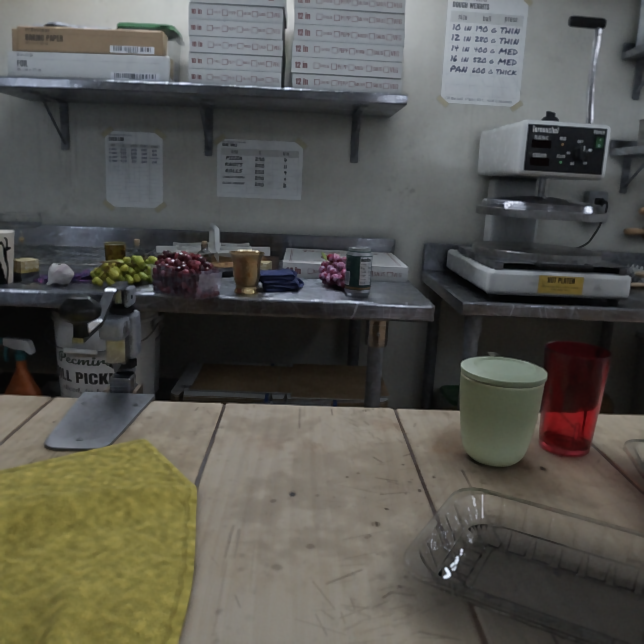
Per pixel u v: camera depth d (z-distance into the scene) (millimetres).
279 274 1565
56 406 797
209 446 707
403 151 2157
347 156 2154
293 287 1573
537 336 2324
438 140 2152
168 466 640
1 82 1725
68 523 518
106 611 422
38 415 764
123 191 2153
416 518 572
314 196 2181
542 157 1713
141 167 2137
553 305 1680
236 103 1933
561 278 1711
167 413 794
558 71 2113
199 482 621
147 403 816
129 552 491
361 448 718
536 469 683
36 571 460
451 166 2173
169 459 666
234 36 1742
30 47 1728
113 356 822
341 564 497
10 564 466
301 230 2206
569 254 1766
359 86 1779
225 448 700
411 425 794
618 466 700
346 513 575
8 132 2096
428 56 2089
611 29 2087
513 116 2142
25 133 2099
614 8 2072
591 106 1913
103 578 457
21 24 2020
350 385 1977
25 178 2132
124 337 806
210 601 445
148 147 2123
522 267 1776
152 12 2028
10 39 2030
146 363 1720
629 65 2115
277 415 806
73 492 546
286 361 2312
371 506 590
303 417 804
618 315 1689
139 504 552
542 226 2231
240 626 421
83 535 509
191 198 2168
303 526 550
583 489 641
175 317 2261
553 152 1711
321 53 1751
